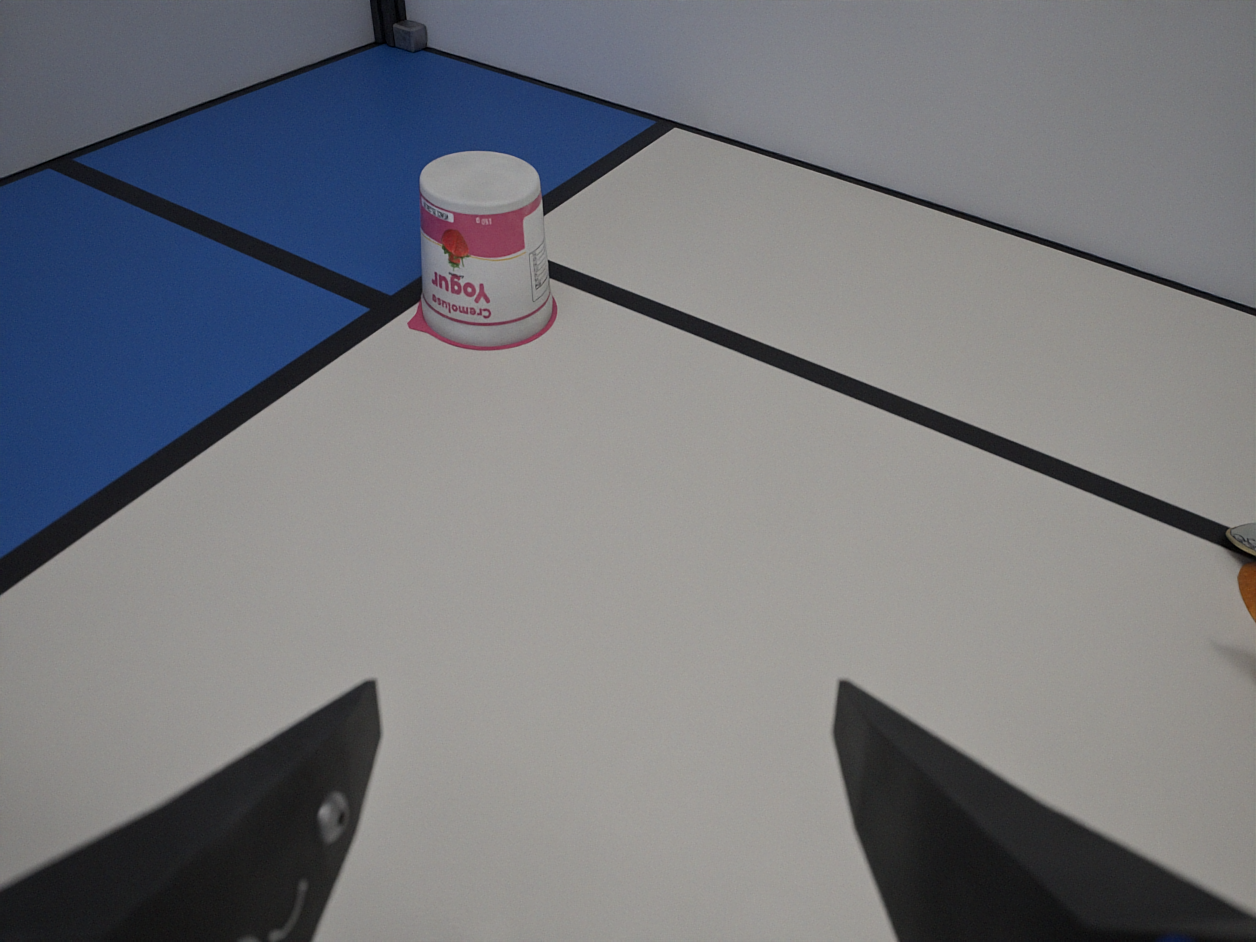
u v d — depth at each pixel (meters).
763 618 0.281
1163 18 0.405
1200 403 0.395
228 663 0.250
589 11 0.556
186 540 0.282
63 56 0.445
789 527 0.312
